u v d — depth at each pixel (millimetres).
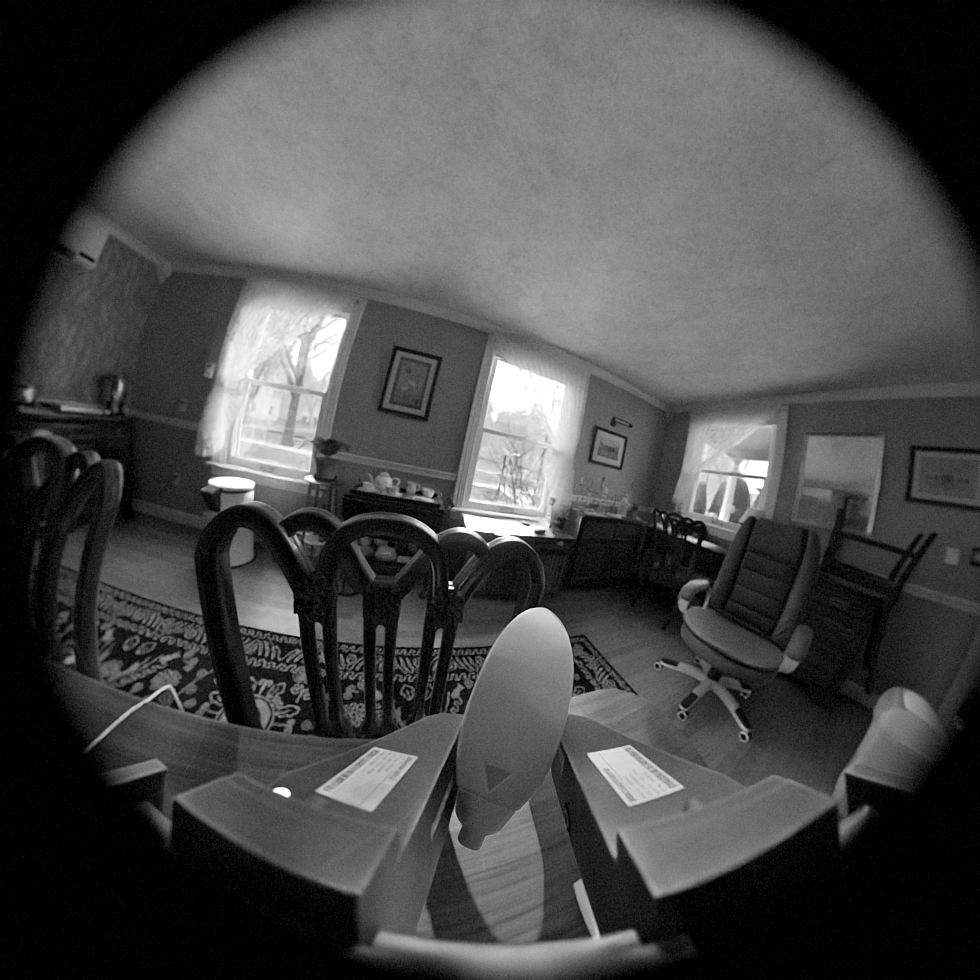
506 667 71
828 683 674
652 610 1931
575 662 1205
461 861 83
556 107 360
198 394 1135
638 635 1533
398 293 1559
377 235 973
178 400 1062
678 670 1071
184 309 958
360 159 531
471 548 373
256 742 115
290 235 880
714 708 832
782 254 551
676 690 990
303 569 257
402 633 1166
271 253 996
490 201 760
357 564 302
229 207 573
